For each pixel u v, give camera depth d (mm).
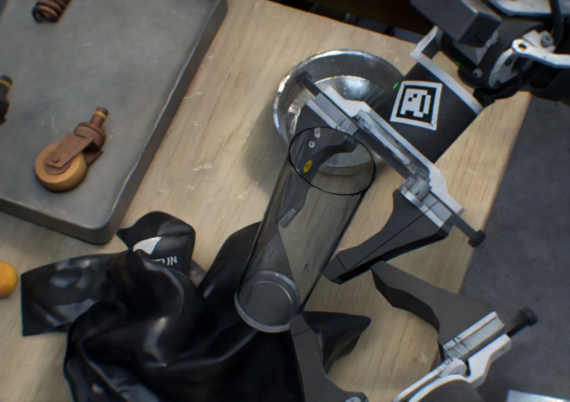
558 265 1892
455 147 1029
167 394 921
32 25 1104
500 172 1017
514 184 1959
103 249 1004
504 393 1806
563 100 841
